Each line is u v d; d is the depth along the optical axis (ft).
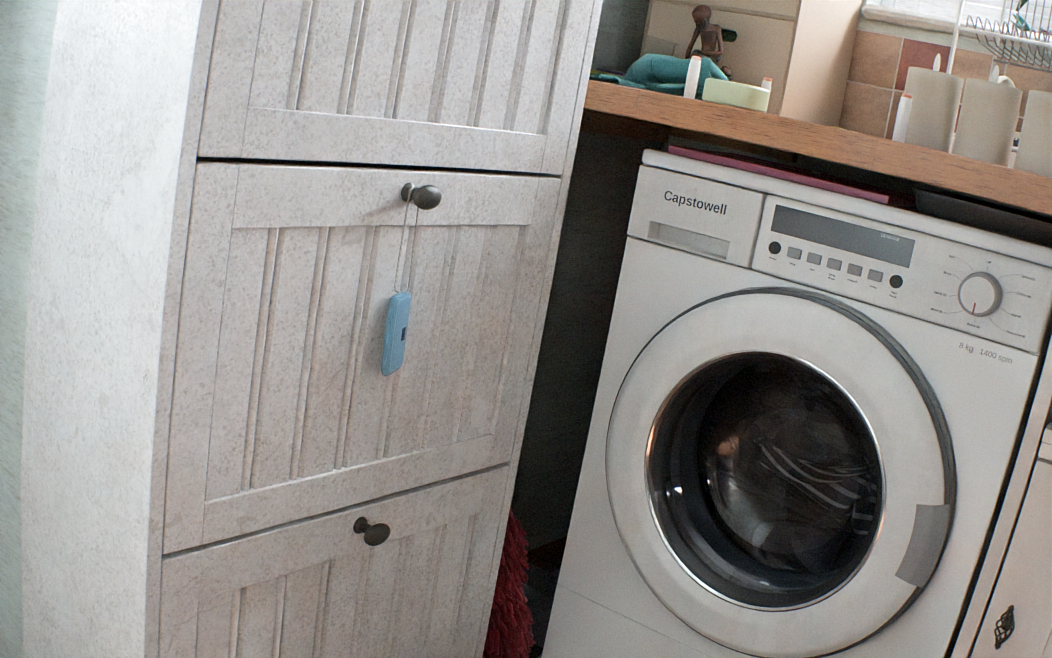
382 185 3.505
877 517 4.189
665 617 5.013
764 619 4.518
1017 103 3.963
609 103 4.691
